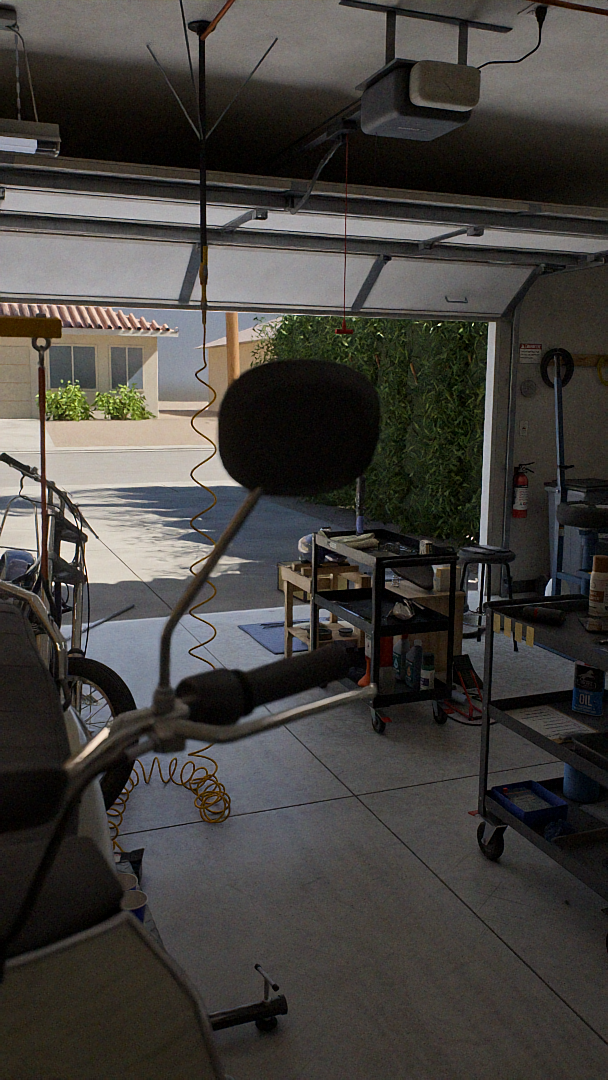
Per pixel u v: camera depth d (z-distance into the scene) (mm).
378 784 3713
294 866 3072
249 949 2617
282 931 2705
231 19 2909
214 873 3024
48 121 4048
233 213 4527
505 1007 2380
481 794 3093
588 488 6506
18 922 599
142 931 703
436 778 3775
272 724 700
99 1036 658
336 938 2672
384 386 9976
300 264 5778
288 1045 2236
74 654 3591
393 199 4132
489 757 3994
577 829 2916
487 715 3037
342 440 683
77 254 5305
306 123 4048
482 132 4168
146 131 4194
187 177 3762
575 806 3088
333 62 3286
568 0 2747
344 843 3230
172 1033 697
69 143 4412
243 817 3419
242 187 3936
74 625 3666
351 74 3410
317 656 825
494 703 3070
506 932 2708
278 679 783
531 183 5193
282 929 2715
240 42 3102
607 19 2886
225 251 5536
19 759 1149
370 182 5199
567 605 3118
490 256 5636
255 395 648
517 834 3305
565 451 7180
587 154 4543
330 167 4852
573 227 4628
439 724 4382
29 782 563
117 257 5393
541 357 6967
